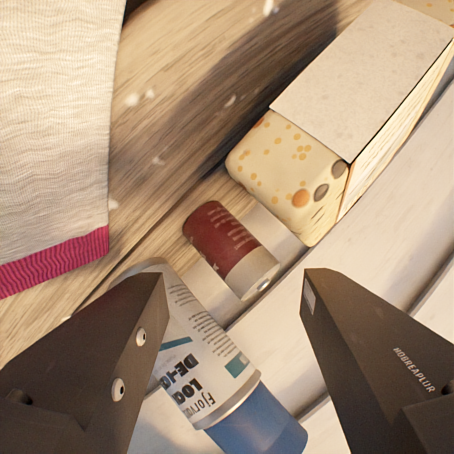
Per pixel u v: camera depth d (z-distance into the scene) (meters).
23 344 0.115
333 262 0.205
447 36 0.052
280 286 0.210
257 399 0.116
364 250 0.202
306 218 0.067
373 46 0.061
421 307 0.171
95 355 0.057
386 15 0.060
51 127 0.058
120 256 0.131
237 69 0.094
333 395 0.064
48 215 0.077
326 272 0.099
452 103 0.210
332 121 0.063
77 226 0.090
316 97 0.065
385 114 0.057
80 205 0.085
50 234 0.082
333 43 0.066
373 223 0.205
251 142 0.071
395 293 0.190
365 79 0.061
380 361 0.052
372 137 0.061
